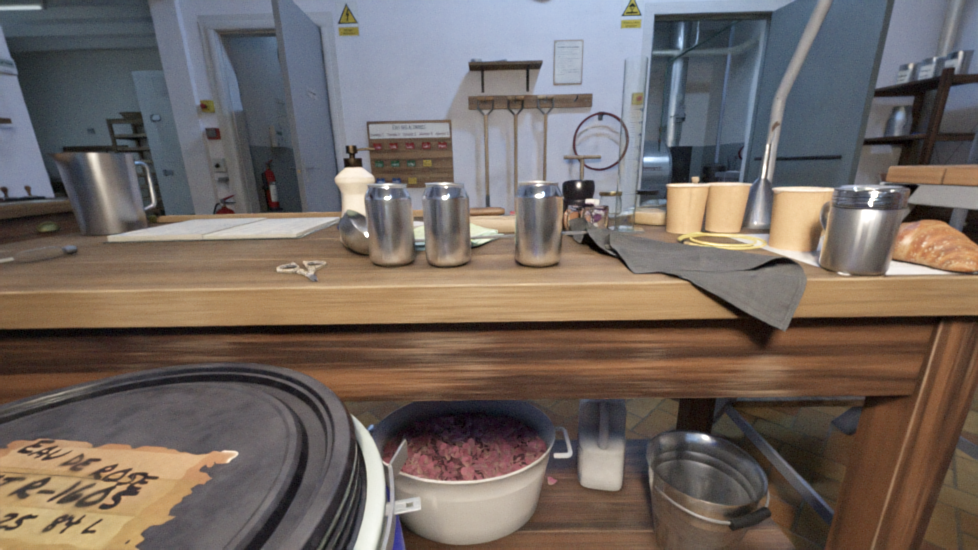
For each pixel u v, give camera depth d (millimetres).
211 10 3170
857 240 487
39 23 5626
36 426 372
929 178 708
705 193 786
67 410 396
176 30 3168
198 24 3199
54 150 7134
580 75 3263
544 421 1045
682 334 544
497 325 544
